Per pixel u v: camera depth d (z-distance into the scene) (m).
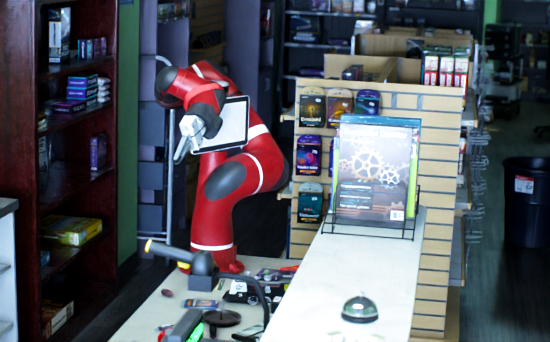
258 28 9.094
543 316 5.369
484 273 6.119
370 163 2.921
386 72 4.971
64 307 4.815
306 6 10.585
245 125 3.194
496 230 7.119
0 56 4.232
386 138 2.902
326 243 2.796
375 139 2.909
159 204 6.301
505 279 6.007
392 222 3.036
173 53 6.733
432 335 4.725
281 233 6.917
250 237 6.798
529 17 14.225
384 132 2.901
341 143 2.931
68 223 5.159
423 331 4.731
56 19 4.750
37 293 4.417
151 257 6.247
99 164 5.266
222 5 9.035
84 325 5.047
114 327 5.081
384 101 4.558
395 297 2.359
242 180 3.060
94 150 5.223
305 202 4.638
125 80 5.647
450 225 4.618
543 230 6.618
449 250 4.628
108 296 5.397
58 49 4.779
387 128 2.897
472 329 5.169
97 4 5.235
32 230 4.361
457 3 10.116
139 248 6.253
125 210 5.818
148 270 6.025
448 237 4.617
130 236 5.946
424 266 4.668
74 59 5.024
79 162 5.431
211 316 2.774
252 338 2.586
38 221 4.375
